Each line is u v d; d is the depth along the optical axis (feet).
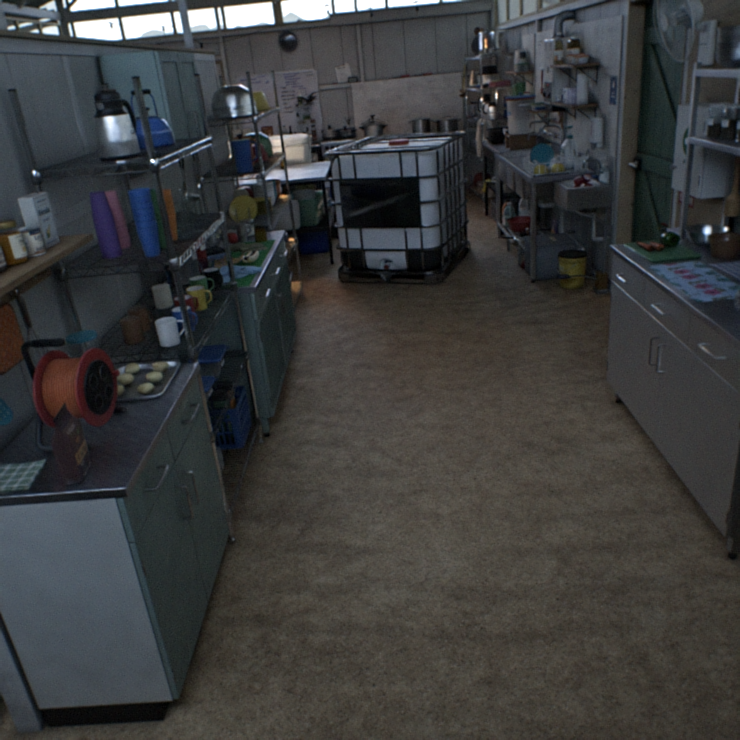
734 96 10.868
